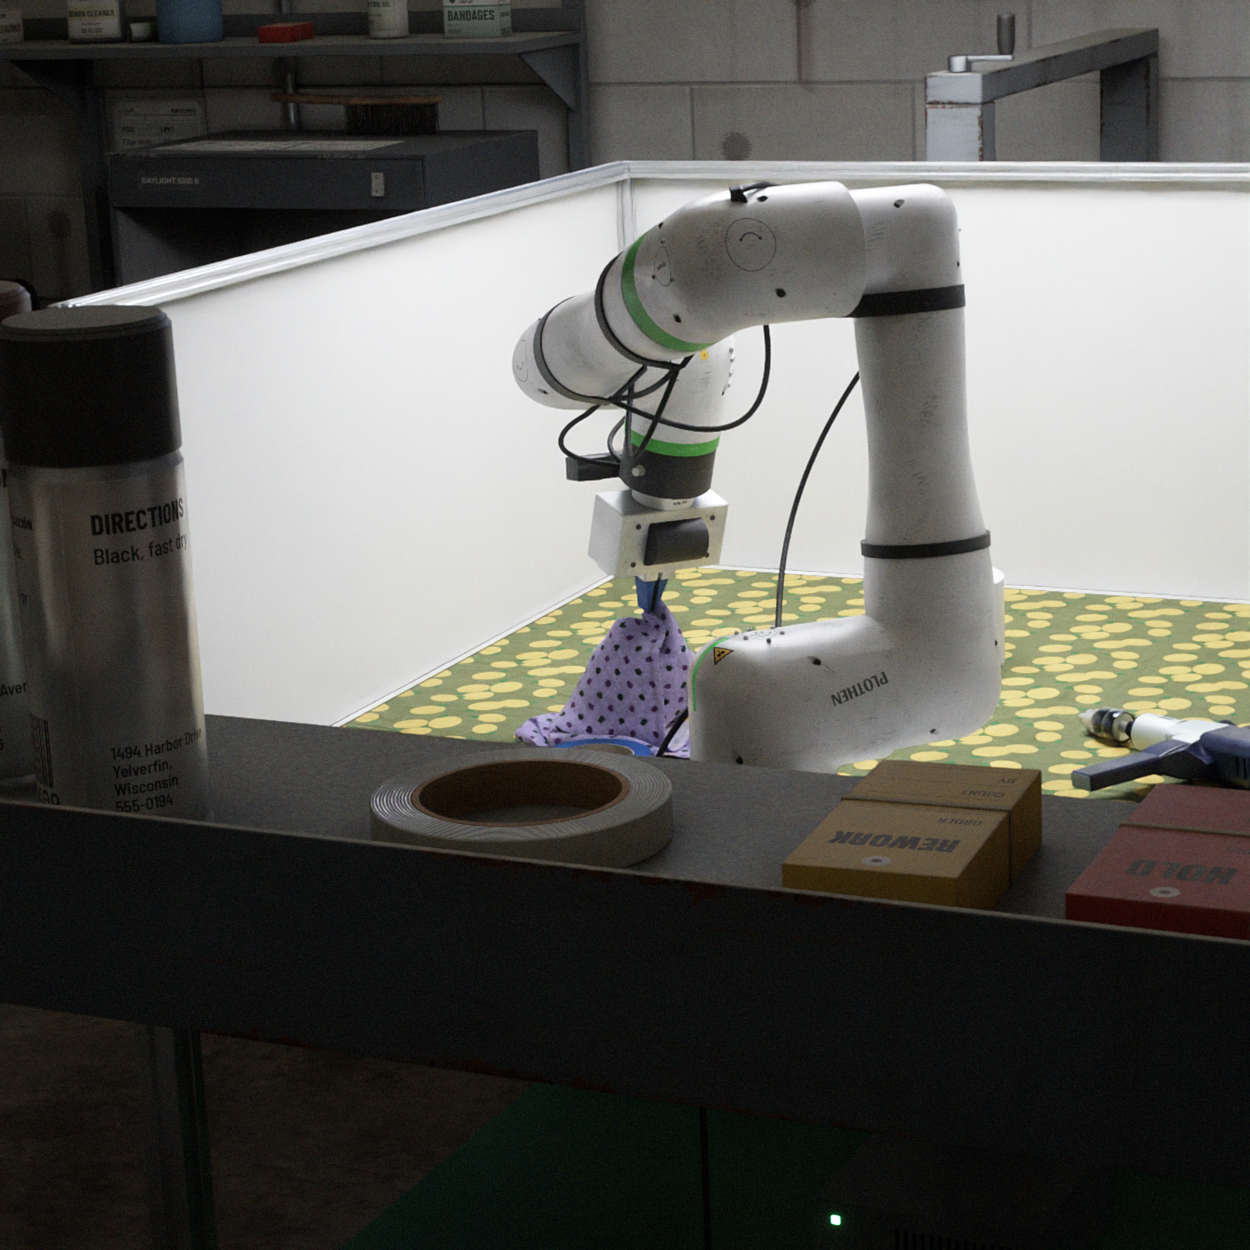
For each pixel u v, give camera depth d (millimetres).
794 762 2686
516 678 3552
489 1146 3733
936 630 2736
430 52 4949
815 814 1117
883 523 2748
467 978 946
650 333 2746
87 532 1071
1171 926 930
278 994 979
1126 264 3730
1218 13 4691
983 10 4850
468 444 3651
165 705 1097
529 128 5251
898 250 2688
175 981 996
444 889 941
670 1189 3591
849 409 3939
